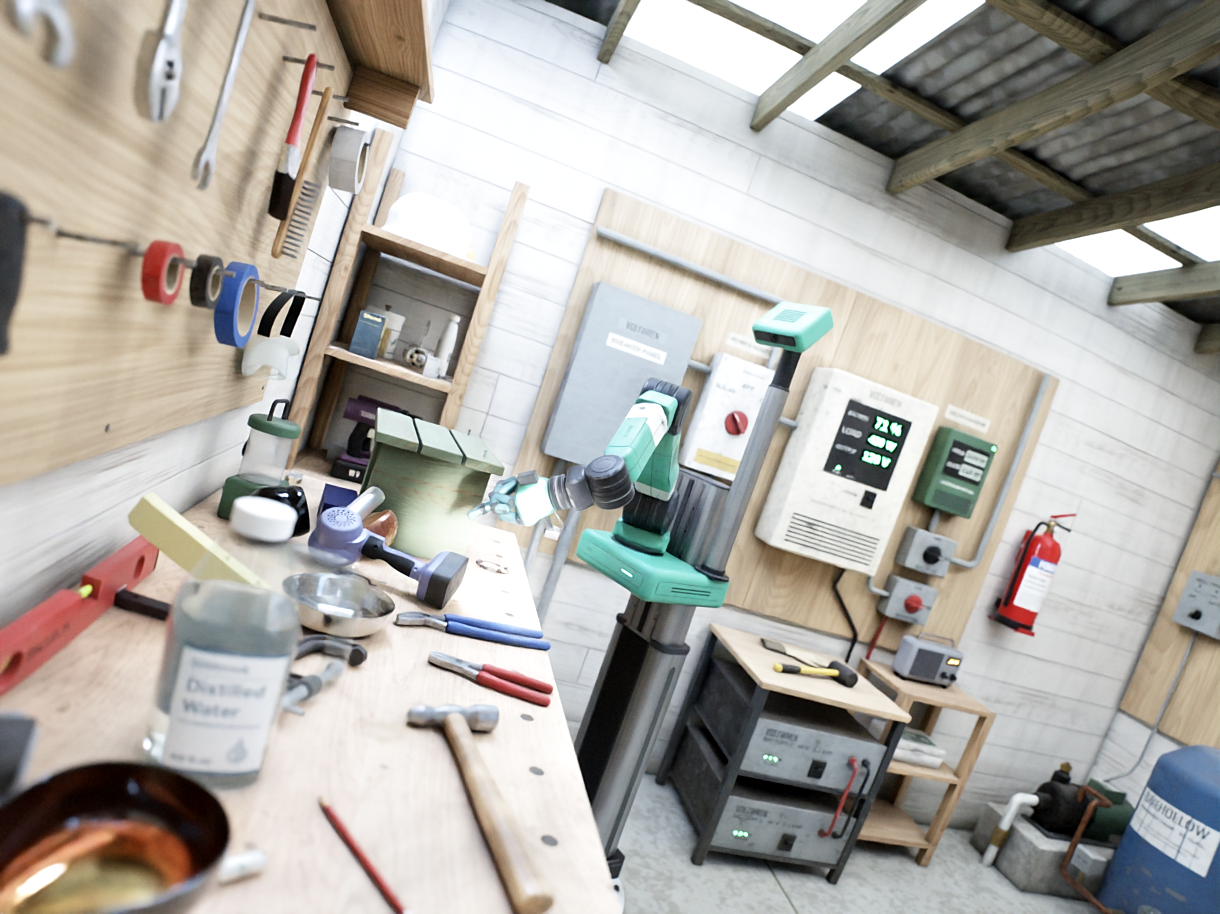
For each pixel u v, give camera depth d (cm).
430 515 141.1
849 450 254.0
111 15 54.5
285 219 98.7
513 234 189.2
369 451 217.0
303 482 168.3
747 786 240.5
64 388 64.7
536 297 241.8
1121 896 256.6
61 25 43.0
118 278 68.8
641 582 164.5
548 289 242.1
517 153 232.9
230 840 43.1
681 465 259.8
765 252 254.8
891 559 283.6
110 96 56.9
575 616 263.5
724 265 250.6
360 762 71.5
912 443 258.9
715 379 246.6
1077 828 271.8
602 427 239.6
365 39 117.5
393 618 109.1
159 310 81.7
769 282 254.9
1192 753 254.7
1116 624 316.4
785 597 277.1
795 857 238.9
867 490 257.8
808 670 243.3
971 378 277.4
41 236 53.9
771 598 276.0
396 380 237.3
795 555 275.0
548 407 246.7
